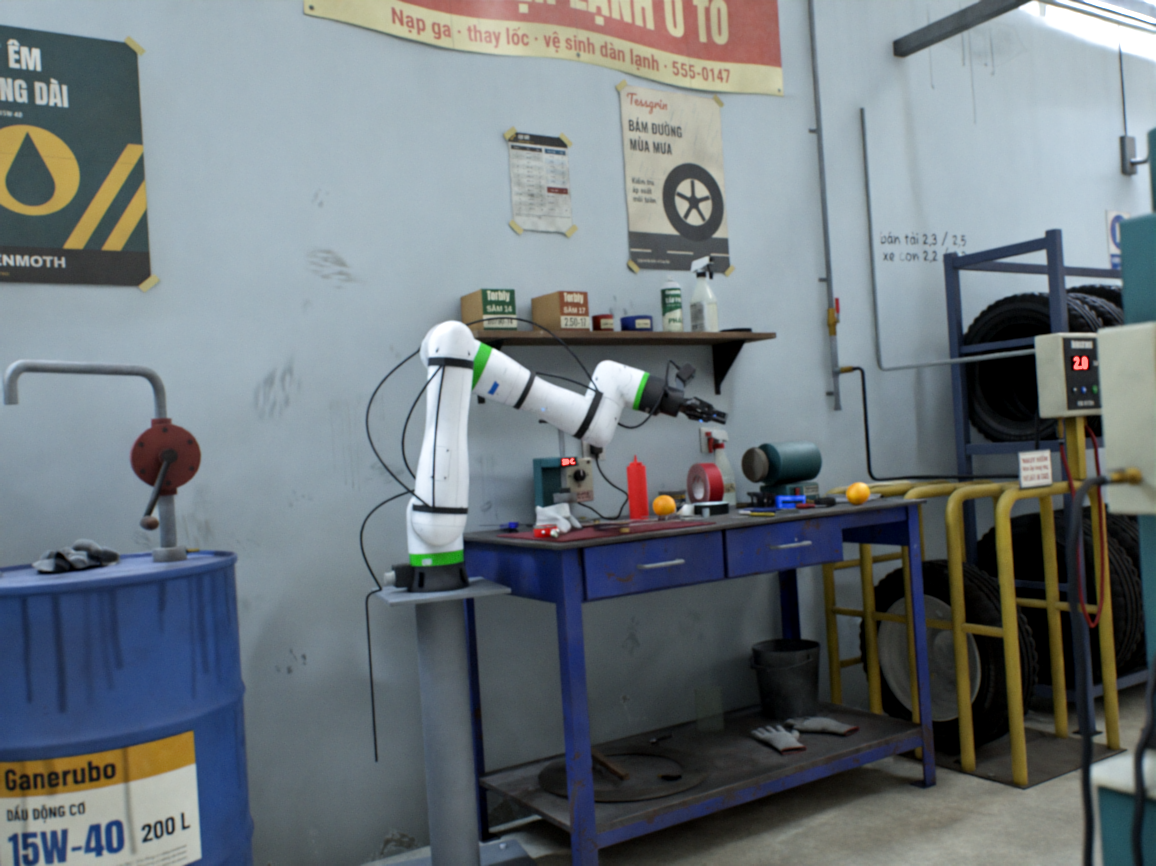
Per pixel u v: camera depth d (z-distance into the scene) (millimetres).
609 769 2794
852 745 2974
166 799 1940
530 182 3154
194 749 1991
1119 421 1385
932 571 3396
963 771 3201
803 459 3346
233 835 2084
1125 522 3760
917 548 3114
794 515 2829
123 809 1890
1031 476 3115
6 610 1851
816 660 3297
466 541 2881
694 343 3411
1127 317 1465
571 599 2451
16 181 2405
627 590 2529
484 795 2943
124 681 1902
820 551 2885
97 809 1870
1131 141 4920
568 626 2444
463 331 2397
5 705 1851
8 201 2394
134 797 1901
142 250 2546
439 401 2358
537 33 3191
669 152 3448
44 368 2035
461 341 2393
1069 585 1289
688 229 3478
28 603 1852
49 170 2443
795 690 3264
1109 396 1395
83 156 2484
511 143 3124
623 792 2672
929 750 3106
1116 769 1378
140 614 1924
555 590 2477
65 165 2462
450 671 2544
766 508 3015
